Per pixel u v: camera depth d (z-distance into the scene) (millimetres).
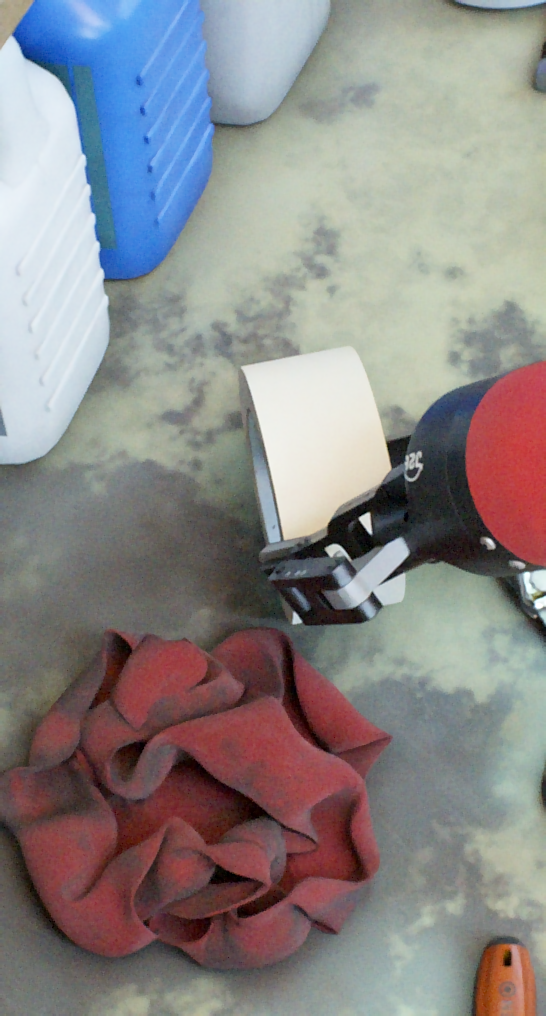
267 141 1165
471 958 918
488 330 1092
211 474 1053
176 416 1072
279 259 1121
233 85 1139
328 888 894
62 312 1006
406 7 1215
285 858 910
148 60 1000
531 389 756
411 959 919
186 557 1029
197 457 1059
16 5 672
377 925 928
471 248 1120
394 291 1107
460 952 919
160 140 1051
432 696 985
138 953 925
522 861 941
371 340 1092
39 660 1003
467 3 1203
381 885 938
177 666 935
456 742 973
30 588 1023
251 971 919
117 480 1054
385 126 1167
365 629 1005
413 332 1093
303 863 932
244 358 1089
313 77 1188
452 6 1214
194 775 956
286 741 912
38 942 930
